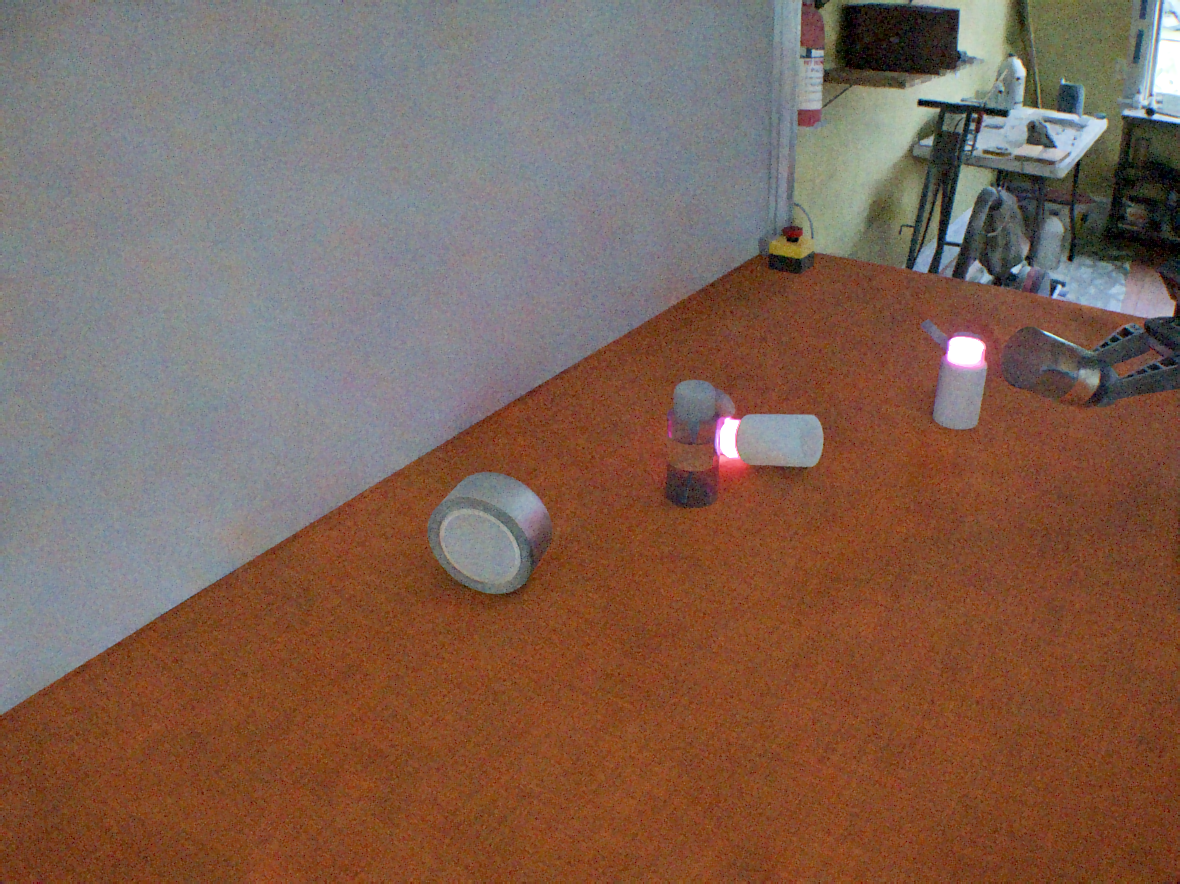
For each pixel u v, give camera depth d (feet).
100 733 2.512
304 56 2.957
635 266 5.011
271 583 3.175
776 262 5.951
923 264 13.865
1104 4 15.567
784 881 2.081
